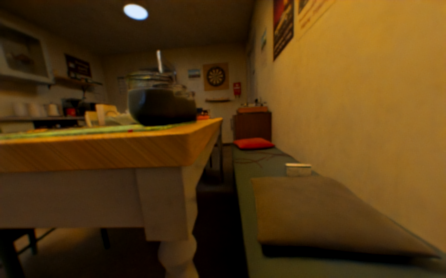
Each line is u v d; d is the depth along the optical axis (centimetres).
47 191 23.8
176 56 367.3
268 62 176.6
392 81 46.9
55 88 275.2
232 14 254.6
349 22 61.6
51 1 205.8
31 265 85.7
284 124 136.6
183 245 23.2
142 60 374.0
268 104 185.1
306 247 34.4
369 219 33.8
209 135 35.4
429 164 39.1
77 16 237.1
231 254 84.9
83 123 264.1
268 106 185.5
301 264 30.6
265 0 176.6
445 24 35.2
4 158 18.7
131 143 17.3
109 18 246.0
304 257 32.1
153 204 20.5
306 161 101.1
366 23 54.4
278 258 32.2
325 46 76.8
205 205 134.0
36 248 93.0
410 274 27.6
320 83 82.3
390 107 47.8
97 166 18.1
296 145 114.7
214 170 220.8
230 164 243.9
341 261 30.8
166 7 229.6
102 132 21.5
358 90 59.0
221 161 175.3
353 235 31.1
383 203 51.4
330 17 72.3
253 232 39.8
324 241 31.3
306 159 100.9
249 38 279.2
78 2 210.3
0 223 25.5
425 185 40.2
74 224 24.6
